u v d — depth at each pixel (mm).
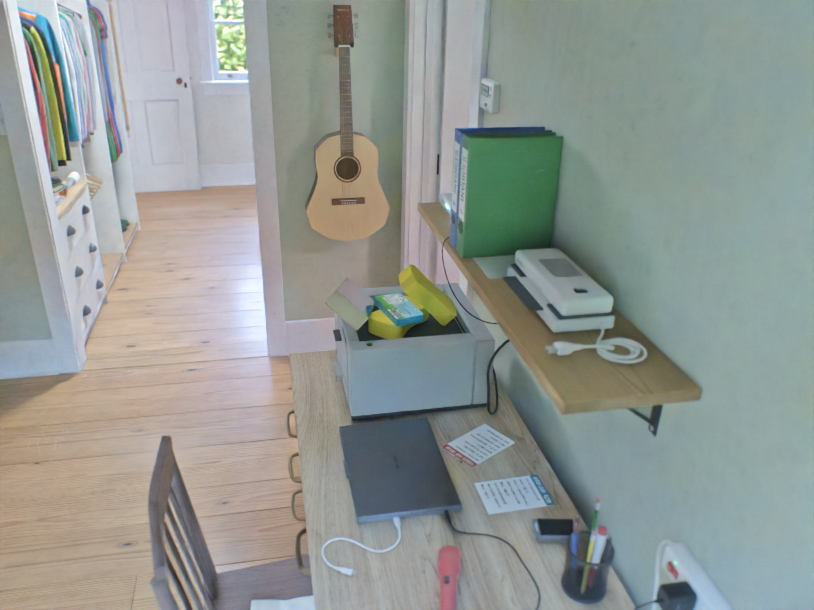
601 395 1023
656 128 1121
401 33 2961
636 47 1162
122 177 4970
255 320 3855
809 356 828
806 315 828
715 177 981
